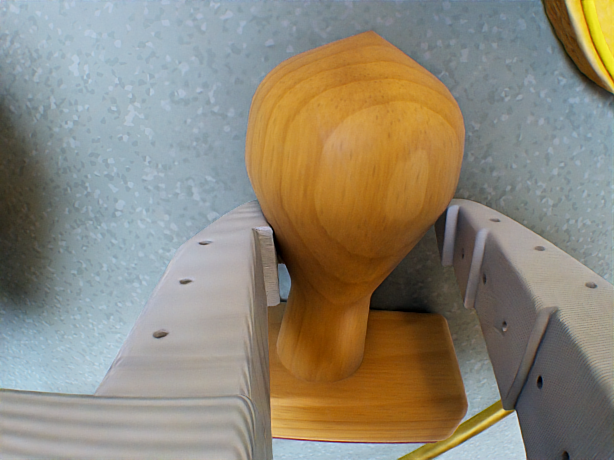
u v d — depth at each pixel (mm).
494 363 53
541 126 74
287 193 53
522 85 70
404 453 141
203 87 74
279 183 53
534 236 54
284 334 80
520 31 64
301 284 69
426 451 135
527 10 62
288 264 67
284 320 80
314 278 65
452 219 68
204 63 72
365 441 82
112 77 73
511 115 74
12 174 85
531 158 78
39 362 123
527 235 54
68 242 95
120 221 91
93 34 68
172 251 94
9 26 65
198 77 73
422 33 67
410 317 97
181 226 91
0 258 99
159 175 84
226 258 54
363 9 65
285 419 77
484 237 58
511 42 66
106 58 71
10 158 82
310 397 77
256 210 69
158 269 98
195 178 84
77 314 108
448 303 100
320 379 79
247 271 51
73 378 126
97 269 99
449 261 72
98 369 121
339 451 140
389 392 79
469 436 127
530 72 68
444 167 51
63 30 67
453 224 68
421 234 59
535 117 73
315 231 55
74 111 77
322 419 77
